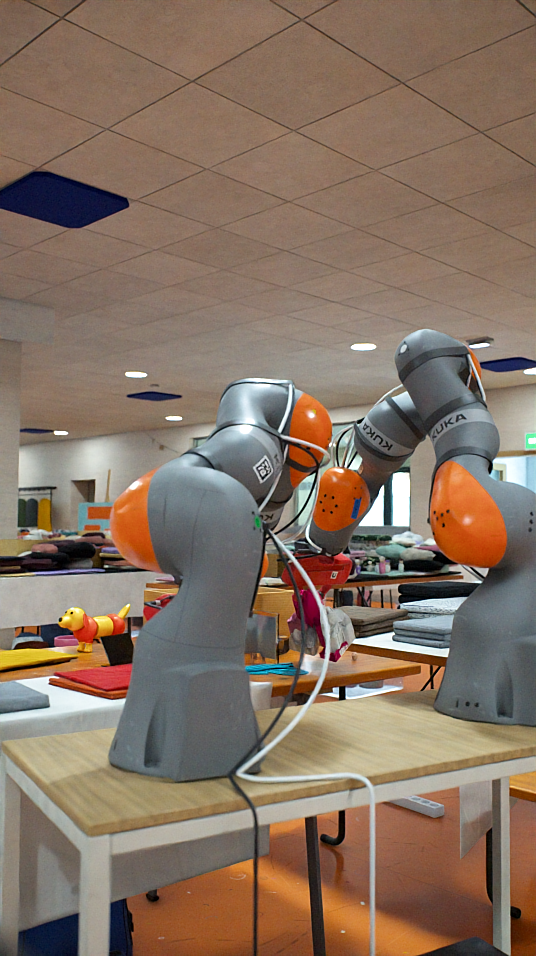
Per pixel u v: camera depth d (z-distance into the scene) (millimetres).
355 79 3399
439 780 1280
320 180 4402
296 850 2888
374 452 1919
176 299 6770
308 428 1613
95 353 8964
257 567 1295
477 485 1611
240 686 1207
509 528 1575
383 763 1272
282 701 2903
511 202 4681
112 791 1130
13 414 6839
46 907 1495
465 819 2212
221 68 3325
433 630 2404
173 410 13466
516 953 2205
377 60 3259
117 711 1590
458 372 1843
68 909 1521
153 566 1296
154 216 4939
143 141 3968
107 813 1044
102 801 1089
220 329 7807
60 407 13229
